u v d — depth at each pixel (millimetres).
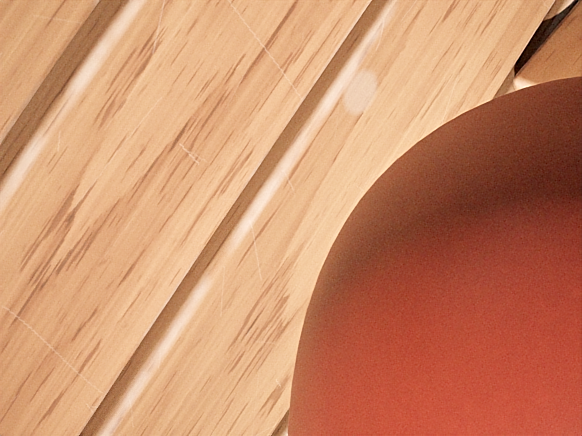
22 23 213
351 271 77
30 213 232
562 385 61
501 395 63
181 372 283
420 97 304
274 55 262
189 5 239
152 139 247
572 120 73
